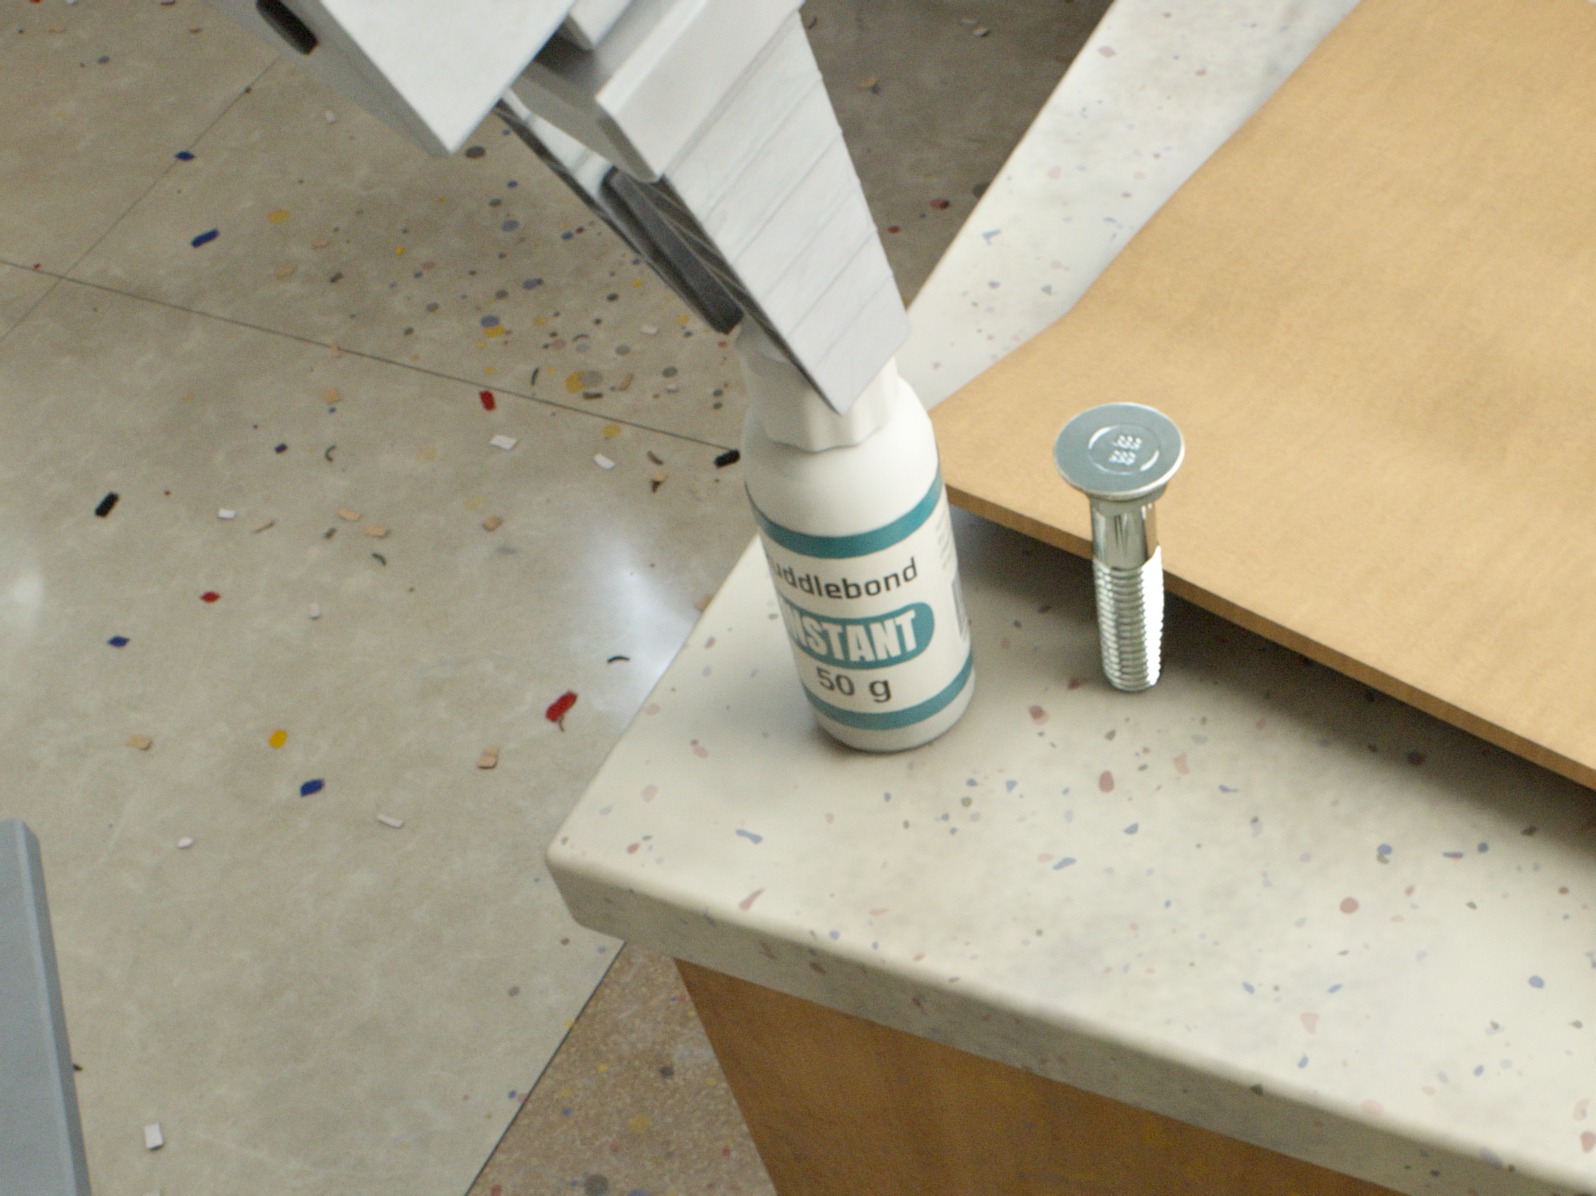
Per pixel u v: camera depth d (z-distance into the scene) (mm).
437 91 198
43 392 1591
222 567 1485
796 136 237
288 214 1688
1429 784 344
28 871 553
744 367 293
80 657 1446
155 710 1418
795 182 242
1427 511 364
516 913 1315
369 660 1432
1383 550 355
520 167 1708
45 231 1693
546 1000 1279
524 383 1571
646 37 207
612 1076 1249
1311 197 415
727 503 1495
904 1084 389
